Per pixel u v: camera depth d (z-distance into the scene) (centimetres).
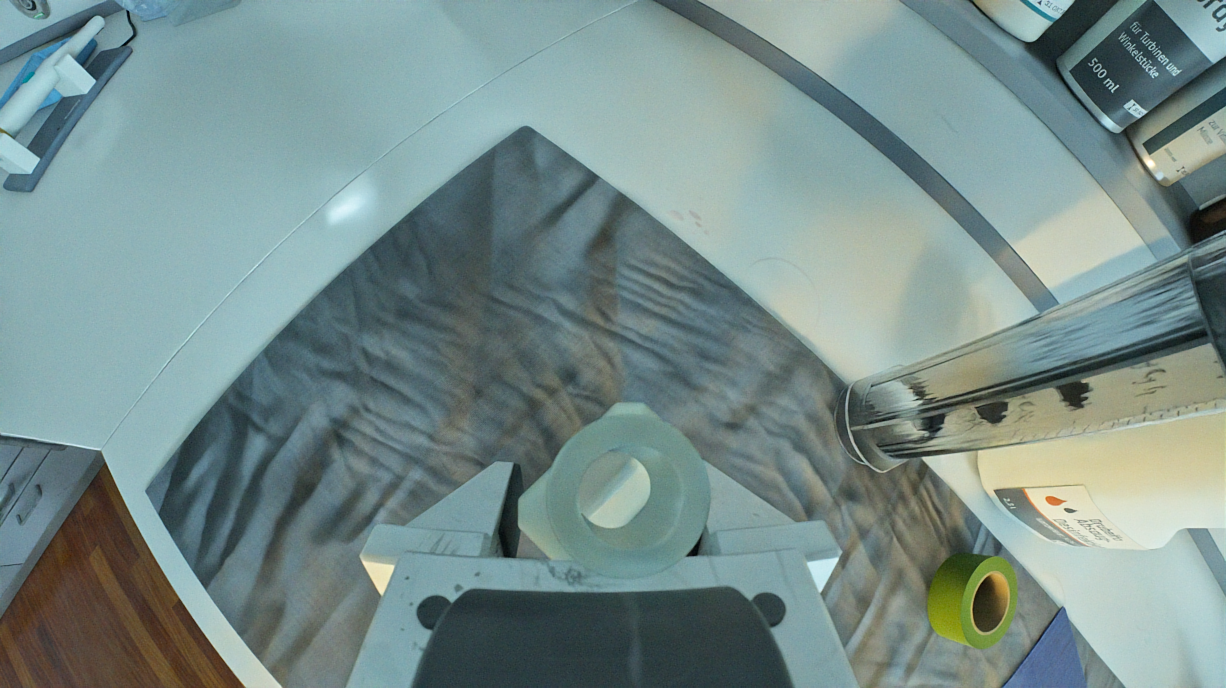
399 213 22.3
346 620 15.9
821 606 5.8
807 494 19.5
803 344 21.9
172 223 21.0
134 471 16.4
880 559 18.7
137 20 28.1
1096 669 16.5
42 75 19.0
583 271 22.0
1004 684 16.3
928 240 25.4
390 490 18.0
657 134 25.5
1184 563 19.4
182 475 16.7
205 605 15.0
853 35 22.5
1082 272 20.3
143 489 16.2
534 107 25.4
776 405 20.8
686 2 28.8
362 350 19.8
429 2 28.7
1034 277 23.6
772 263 23.4
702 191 24.4
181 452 17.1
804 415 20.7
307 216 21.9
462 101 25.2
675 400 20.4
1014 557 19.0
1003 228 23.7
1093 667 16.5
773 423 20.5
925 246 25.2
